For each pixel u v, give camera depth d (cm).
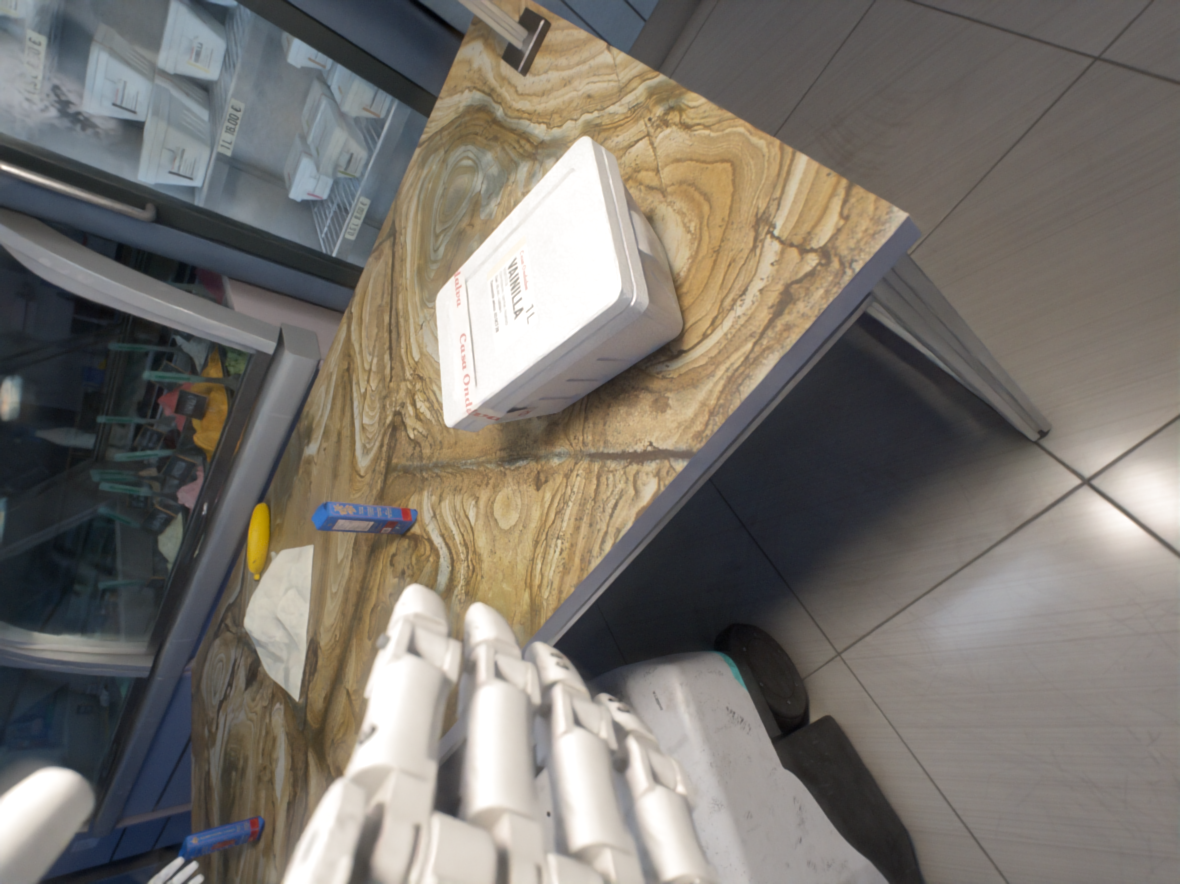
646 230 38.4
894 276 38.3
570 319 35.8
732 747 76.0
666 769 12.7
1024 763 78.1
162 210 107.8
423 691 10.2
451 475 64.9
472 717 11.1
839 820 78.4
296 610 92.6
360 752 8.8
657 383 43.7
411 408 75.0
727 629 99.1
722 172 41.9
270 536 114.6
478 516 59.5
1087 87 83.5
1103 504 76.0
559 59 60.4
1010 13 92.4
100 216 104.0
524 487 54.4
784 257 37.1
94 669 175.3
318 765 81.0
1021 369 84.6
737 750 76.2
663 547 129.1
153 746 219.5
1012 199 88.5
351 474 87.3
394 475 76.0
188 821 338.4
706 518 121.7
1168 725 68.9
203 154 104.9
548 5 131.0
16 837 7.5
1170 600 70.2
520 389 41.4
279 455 144.2
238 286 127.7
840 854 74.5
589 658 141.3
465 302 46.2
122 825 251.0
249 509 147.2
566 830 10.0
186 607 164.6
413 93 111.2
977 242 91.2
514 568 53.7
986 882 79.3
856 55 111.2
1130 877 69.4
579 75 57.3
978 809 81.1
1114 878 70.4
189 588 161.7
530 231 41.1
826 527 102.6
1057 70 86.5
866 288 35.0
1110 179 80.1
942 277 94.3
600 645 139.2
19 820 7.6
